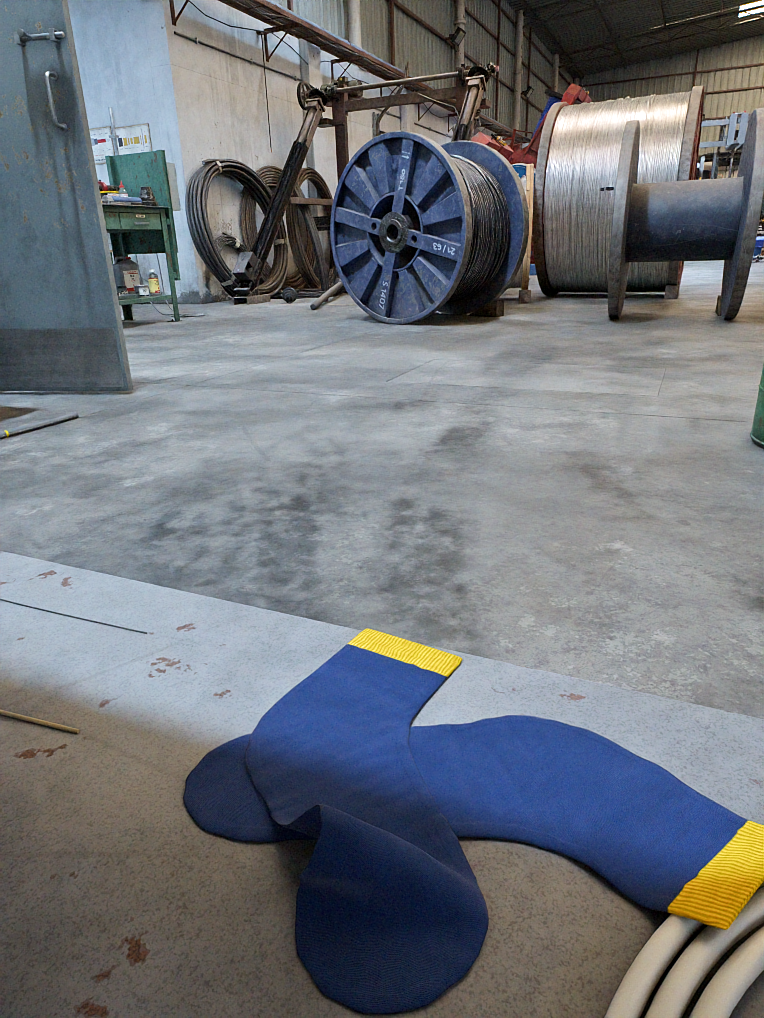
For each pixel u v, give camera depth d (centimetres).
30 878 30.1
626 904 28.0
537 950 26.3
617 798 32.6
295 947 26.7
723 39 2054.6
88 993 25.3
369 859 26.9
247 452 177.0
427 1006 24.5
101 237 235.0
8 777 36.0
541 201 539.7
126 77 626.9
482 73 656.1
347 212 450.3
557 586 103.1
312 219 738.2
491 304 471.2
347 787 33.9
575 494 139.9
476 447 174.2
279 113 761.7
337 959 26.0
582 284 591.5
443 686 42.2
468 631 92.0
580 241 546.2
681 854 29.9
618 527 123.2
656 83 2204.4
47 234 237.8
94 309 245.2
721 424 187.2
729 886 26.9
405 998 24.6
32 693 42.9
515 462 161.4
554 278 588.9
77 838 32.1
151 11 594.0
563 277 583.7
